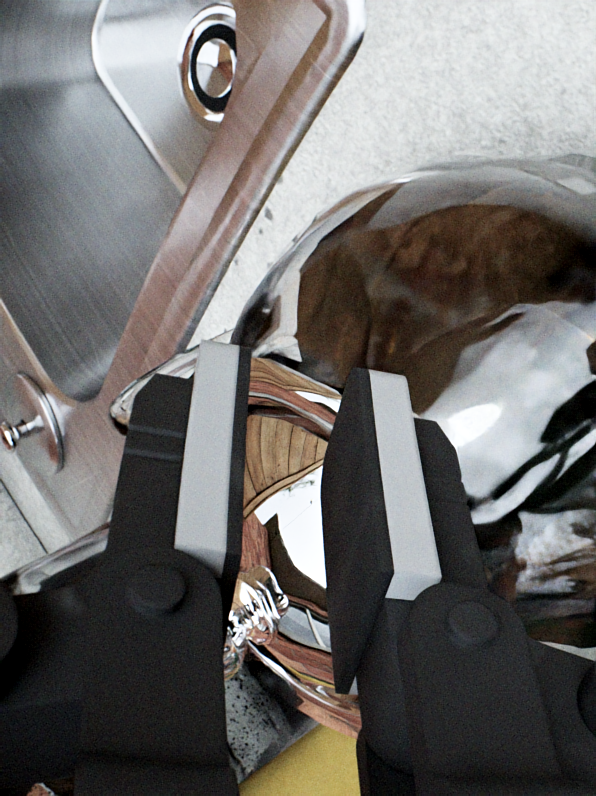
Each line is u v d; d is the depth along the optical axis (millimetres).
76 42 555
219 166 318
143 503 83
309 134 295
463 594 86
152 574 69
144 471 86
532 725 77
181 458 90
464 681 78
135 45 551
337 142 291
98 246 512
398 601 89
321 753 321
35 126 519
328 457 119
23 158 501
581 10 235
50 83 542
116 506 81
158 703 62
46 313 465
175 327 363
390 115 277
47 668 64
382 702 85
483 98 260
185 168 570
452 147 271
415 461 101
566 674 90
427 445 111
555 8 238
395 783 87
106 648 63
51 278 478
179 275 352
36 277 471
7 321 447
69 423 446
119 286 508
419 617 82
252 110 300
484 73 256
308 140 296
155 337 375
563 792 67
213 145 315
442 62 261
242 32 289
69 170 523
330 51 273
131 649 64
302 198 307
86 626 69
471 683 78
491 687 79
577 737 84
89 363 468
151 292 365
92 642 63
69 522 492
